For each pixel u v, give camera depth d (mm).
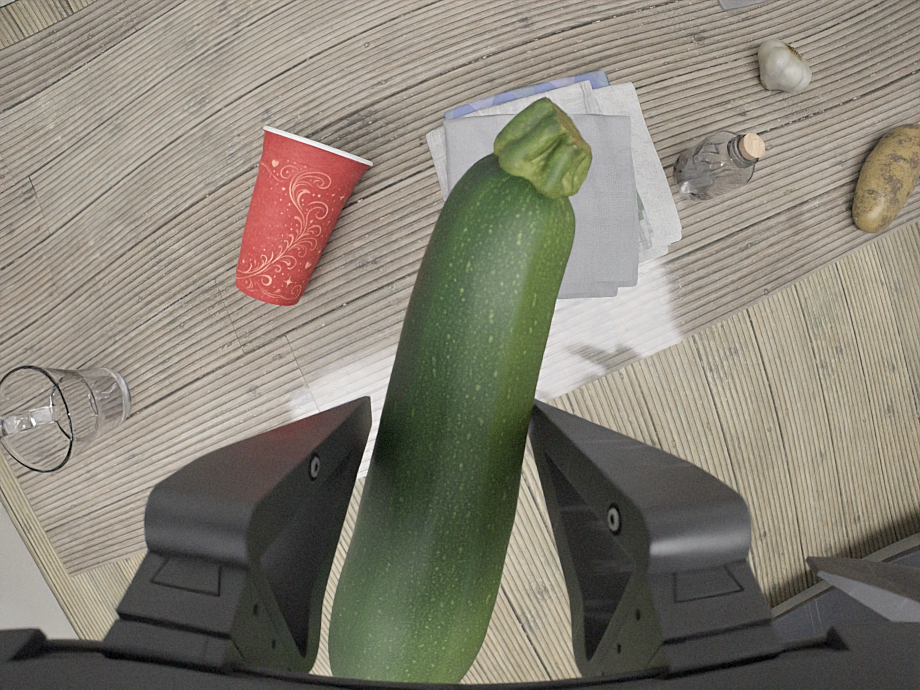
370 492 133
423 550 123
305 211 301
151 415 383
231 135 355
